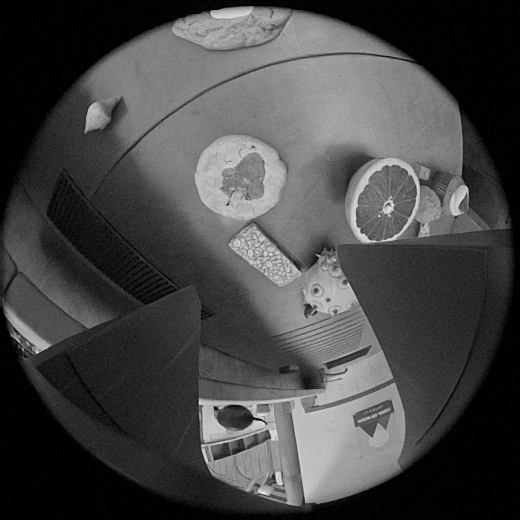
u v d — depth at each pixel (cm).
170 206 18.3
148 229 19.9
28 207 9.6
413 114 10.2
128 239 20.3
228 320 37.0
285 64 8.7
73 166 11.1
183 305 7.0
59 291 15.2
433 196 14.3
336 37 5.0
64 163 10.1
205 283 27.9
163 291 27.1
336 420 94.0
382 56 5.3
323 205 20.3
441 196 15.4
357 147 15.0
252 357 58.8
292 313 37.6
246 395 26.9
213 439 331.6
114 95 7.5
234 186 15.9
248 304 33.2
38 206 11.6
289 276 26.6
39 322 5.1
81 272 20.7
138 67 6.1
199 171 14.7
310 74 9.4
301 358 69.0
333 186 18.5
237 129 13.6
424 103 8.2
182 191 17.3
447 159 13.4
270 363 68.4
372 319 5.6
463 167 45.9
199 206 18.9
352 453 63.3
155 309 5.3
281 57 8.0
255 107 12.1
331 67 8.4
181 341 6.0
